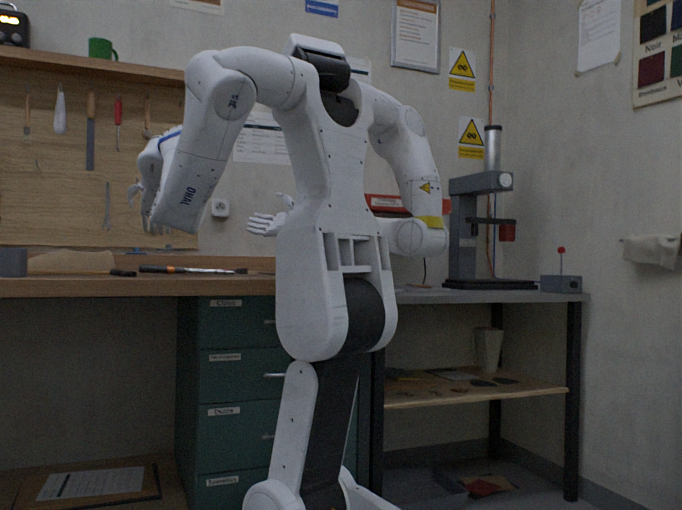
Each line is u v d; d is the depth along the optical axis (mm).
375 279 1112
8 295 1353
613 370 2150
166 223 1085
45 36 1999
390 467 2536
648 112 2031
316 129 1051
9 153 1944
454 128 2660
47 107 1987
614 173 2163
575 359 2237
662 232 1970
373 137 1291
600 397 2204
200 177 1005
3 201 1938
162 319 2160
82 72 1992
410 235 1209
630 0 2111
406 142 1232
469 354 2703
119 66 1974
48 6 2002
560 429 2396
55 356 2019
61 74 2003
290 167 2351
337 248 1028
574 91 2360
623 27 2138
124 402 2110
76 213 2026
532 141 2592
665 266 1882
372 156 2497
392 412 2545
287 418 1104
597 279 2229
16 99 1950
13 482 1827
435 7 2603
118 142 2034
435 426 2633
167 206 1061
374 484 1900
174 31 2168
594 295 2242
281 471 1114
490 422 2710
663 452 1950
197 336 1601
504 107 2771
